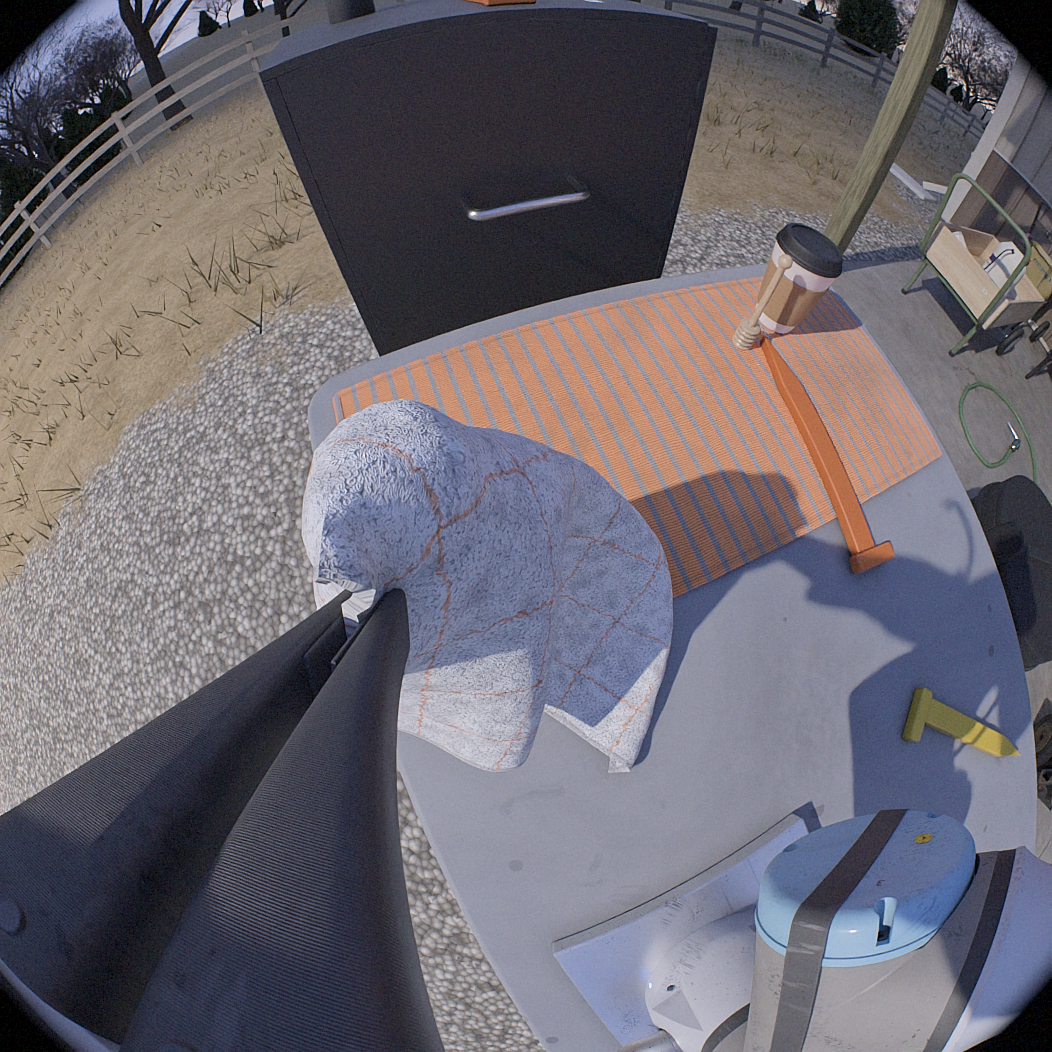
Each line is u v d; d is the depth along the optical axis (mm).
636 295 387
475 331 377
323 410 359
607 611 260
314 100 209
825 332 370
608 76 257
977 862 64
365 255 383
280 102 197
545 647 160
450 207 366
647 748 270
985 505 580
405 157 296
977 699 252
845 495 302
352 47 176
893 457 324
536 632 150
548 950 224
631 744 260
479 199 368
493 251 440
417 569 94
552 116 294
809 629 288
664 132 329
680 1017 149
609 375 353
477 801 264
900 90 499
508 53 220
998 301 826
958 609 280
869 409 340
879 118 663
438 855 252
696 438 333
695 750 268
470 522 102
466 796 265
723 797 256
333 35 191
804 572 301
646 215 444
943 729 240
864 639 282
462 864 249
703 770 263
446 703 174
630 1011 187
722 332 367
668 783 262
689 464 327
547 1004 206
